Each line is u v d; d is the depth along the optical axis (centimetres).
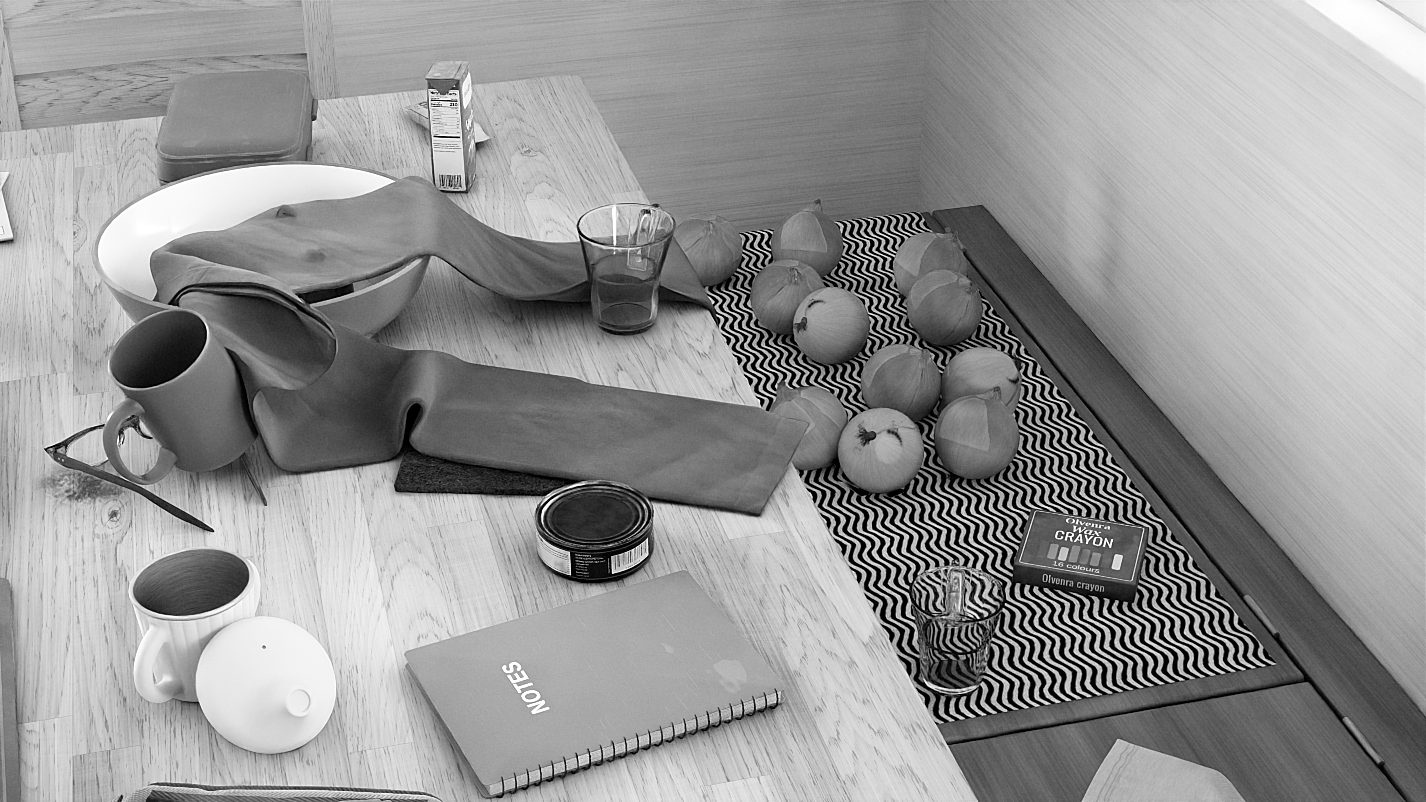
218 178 186.6
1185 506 209.1
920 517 207.5
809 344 229.5
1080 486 212.2
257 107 202.0
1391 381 179.8
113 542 151.8
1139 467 215.8
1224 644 189.6
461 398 168.1
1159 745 177.8
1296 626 192.1
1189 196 212.4
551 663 137.5
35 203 201.0
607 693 134.8
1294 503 199.5
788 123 283.6
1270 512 204.5
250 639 132.1
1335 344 188.1
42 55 253.4
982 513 208.0
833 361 230.7
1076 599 195.6
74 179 205.7
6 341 177.7
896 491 211.1
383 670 138.9
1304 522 198.1
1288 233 193.7
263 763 130.9
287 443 161.8
